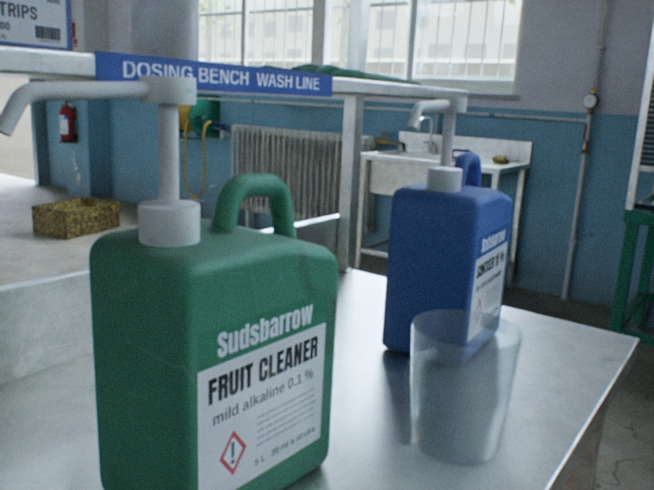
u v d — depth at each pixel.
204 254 0.449
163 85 0.438
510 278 4.153
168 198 0.470
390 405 0.740
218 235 0.511
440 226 0.818
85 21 6.211
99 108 6.520
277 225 0.580
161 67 0.554
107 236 0.495
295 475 0.569
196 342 0.441
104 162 6.687
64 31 0.535
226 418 0.480
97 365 0.511
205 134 5.563
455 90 1.064
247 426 0.502
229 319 0.463
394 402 0.747
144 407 0.473
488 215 0.831
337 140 4.712
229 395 0.478
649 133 2.576
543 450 0.656
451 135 0.824
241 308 0.471
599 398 0.782
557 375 0.844
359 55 1.189
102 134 6.606
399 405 0.741
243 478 0.510
